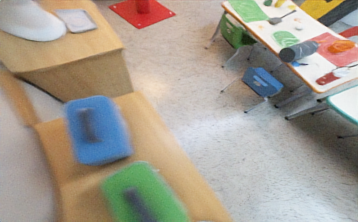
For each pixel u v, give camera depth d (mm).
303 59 1287
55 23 759
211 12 2145
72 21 815
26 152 495
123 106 628
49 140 545
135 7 1988
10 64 684
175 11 2063
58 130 561
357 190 1415
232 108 1582
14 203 421
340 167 1472
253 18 1421
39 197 466
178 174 553
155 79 1608
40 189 476
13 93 590
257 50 1952
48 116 739
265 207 1258
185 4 2149
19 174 448
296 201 1307
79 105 445
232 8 1445
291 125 1586
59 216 476
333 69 1236
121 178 385
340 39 1415
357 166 1497
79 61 751
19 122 545
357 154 1545
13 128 511
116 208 362
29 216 438
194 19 2042
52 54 728
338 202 1356
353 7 2073
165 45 1802
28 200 443
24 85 723
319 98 1772
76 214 478
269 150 1453
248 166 1372
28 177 462
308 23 1478
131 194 346
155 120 621
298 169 1413
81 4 875
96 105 451
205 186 547
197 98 1580
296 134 1553
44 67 697
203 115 1514
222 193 1260
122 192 373
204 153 1372
